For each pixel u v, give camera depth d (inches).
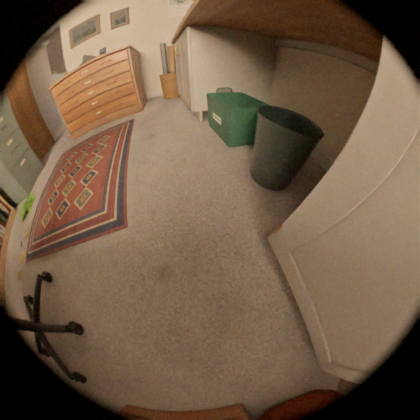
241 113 21.98
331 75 13.72
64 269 12.12
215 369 7.37
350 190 4.26
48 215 17.34
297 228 8.66
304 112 26.05
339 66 10.58
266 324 10.81
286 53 19.80
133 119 42.01
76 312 8.70
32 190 22.44
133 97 41.07
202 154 27.28
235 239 17.24
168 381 5.58
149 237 17.09
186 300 12.76
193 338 10.01
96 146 32.24
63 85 18.61
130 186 22.31
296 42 13.97
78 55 19.12
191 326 10.92
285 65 22.84
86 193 21.19
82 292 10.97
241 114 22.17
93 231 16.71
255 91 32.48
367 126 2.54
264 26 11.41
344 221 5.01
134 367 6.09
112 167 25.45
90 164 26.84
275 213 19.47
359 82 8.95
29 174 20.97
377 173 2.73
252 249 16.42
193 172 24.17
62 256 13.29
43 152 37.18
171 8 19.30
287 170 17.33
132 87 37.42
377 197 3.01
